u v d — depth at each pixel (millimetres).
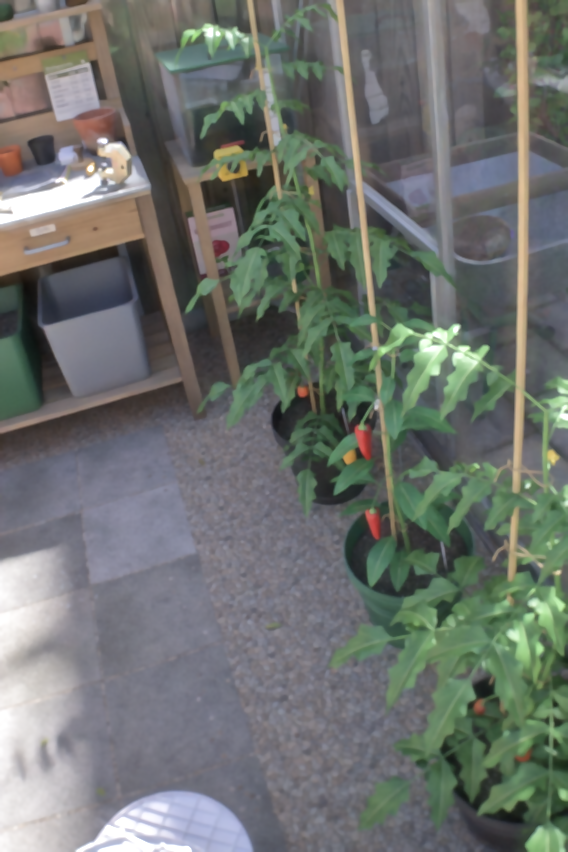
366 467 1397
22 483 2245
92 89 2359
